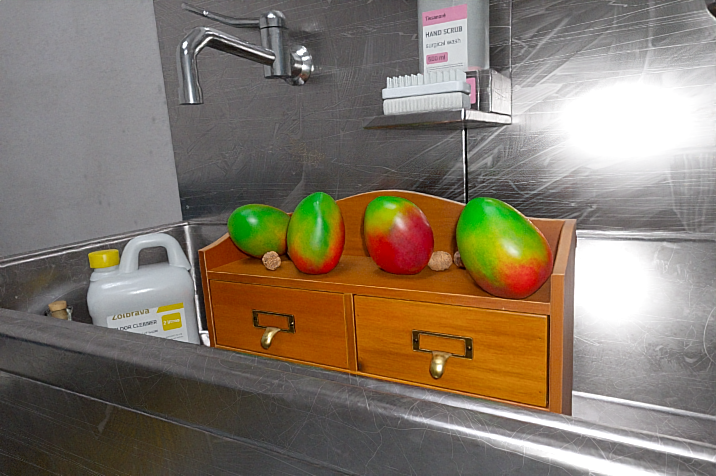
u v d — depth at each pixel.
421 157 0.677
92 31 1.057
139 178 1.081
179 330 0.690
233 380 0.258
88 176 1.164
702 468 0.168
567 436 0.189
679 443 0.188
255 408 0.251
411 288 0.442
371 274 0.499
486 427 0.199
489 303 0.404
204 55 0.824
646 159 0.552
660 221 0.558
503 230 0.364
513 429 0.195
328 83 0.723
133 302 0.655
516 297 0.380
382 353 0.467
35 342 0.344
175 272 0.683
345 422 0.225
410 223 0.447
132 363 0.296
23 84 1.211
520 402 0.412
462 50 0.516
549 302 0.383
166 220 1.066
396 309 0.450
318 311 0.494
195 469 0.293
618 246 0.561
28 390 0.371
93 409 0.334
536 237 0.365
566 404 0.436
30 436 0.384
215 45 0.584
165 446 0.303
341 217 0.501
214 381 0.264
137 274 0.669
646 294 0.558
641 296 0.560
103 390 0.314
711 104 0.516
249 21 0.700
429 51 0.533
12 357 0.362
